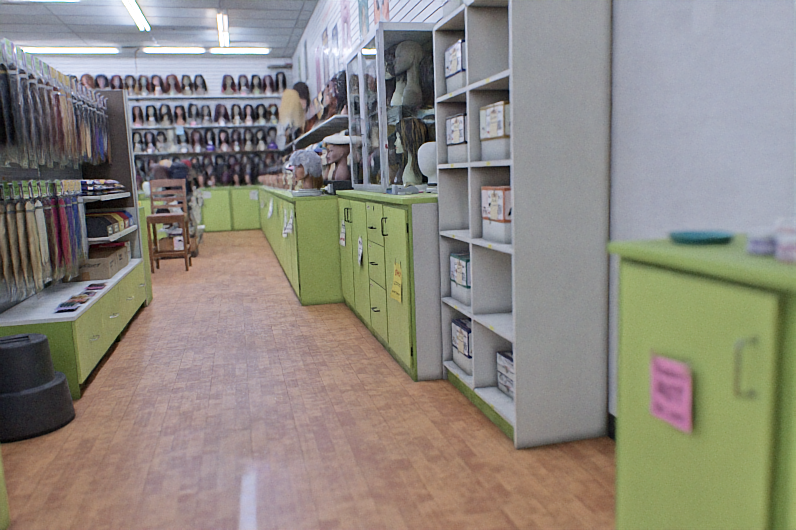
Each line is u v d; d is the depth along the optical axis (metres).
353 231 4.682
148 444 2.666
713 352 1.195
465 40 2.856
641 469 1.446
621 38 2.299
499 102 2.500
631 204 2.313
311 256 5.356
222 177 13.222
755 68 1.725
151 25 10.592
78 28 10.596
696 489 1.269
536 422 2.489
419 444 2.564
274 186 9.645
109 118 5.344
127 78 13.049
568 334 2.471
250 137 13.786
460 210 3.242
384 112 4.143
